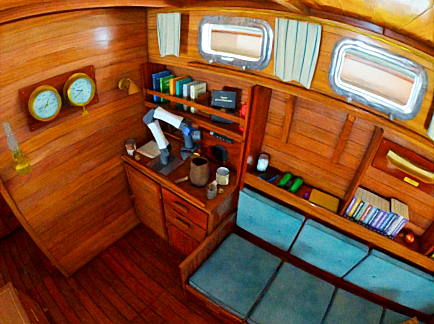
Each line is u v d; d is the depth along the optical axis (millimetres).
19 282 1407
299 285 1305
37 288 1425
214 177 1545
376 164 1032
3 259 1543
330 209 1206
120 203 1905
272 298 1240
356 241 1087
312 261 1369
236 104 1484
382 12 418
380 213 993
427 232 892
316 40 762
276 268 1435
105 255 1874
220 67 1234
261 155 1481
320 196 1298
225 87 1473
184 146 1509
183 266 1213
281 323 1088
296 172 1430
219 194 1412
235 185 1486
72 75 1110
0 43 675
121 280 1690
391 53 650
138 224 2226
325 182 1320
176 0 1074
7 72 780
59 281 1549
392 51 646
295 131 1306
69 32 984
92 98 1298
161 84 1607
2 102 818
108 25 1166
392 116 732
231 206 1550
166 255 1951
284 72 917
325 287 1266
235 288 1310
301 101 1195
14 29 705
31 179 1123
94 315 1369
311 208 1225
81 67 1157
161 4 1031
